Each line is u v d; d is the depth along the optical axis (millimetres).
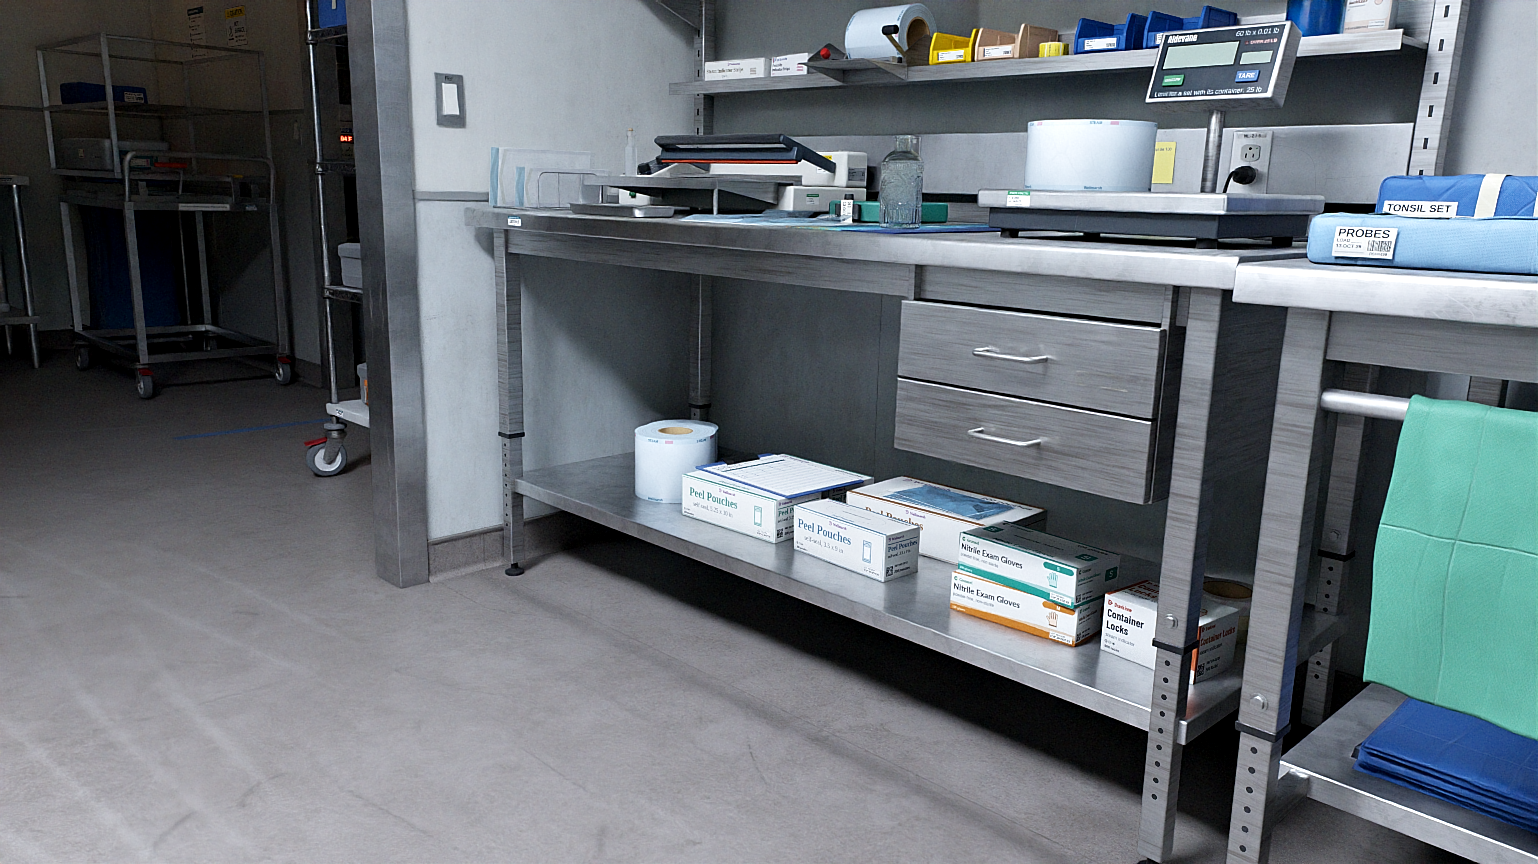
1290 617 1283
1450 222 1135
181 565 2828
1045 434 1625
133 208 4676
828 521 2191
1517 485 1113
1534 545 1107
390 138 2500
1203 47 1806
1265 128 2008
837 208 2328
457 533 2795
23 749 1931
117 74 6050
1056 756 1985
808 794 1837
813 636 2479
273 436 4221
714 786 1854
